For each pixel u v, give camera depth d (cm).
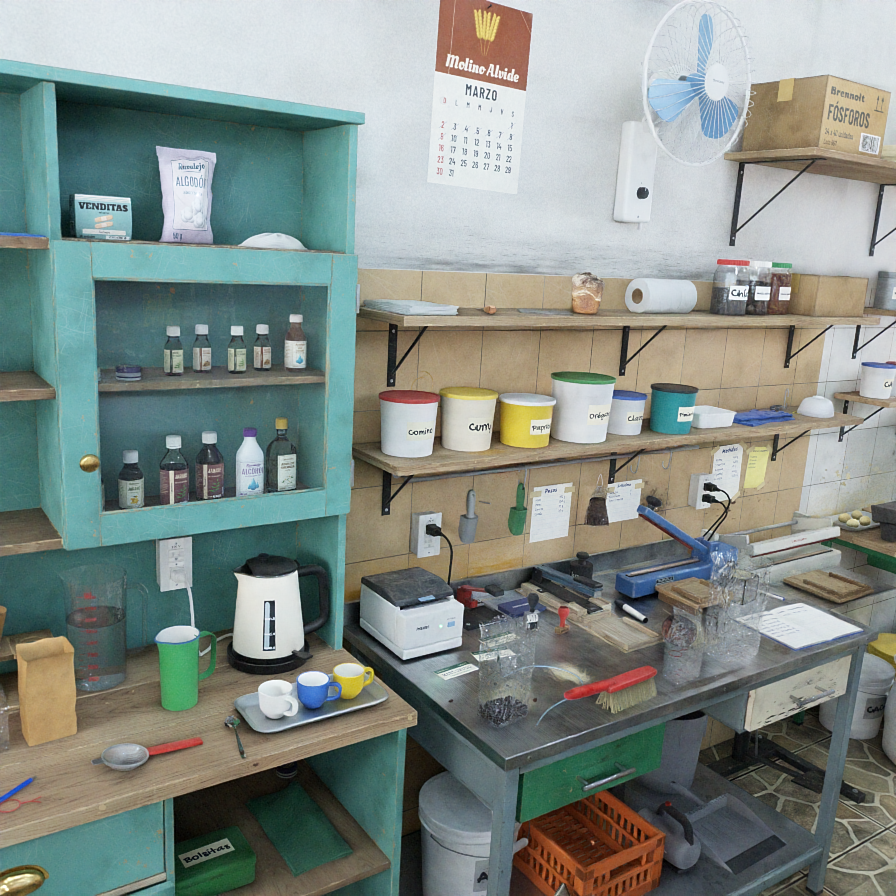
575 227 246.5
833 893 263.9
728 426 273.4
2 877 140.0
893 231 319.5
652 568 262.0
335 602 199.7
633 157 246.2
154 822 153.6
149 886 168.2
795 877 269.9
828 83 247.4
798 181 295.7
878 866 277.0
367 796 194.3
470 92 218.2
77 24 167.9
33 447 177.0
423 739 209.4
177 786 151.3
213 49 182.6
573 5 230.0
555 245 244.0
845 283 285.7
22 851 141.6
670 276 271.7
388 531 233.6
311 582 209.7
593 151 244.2
